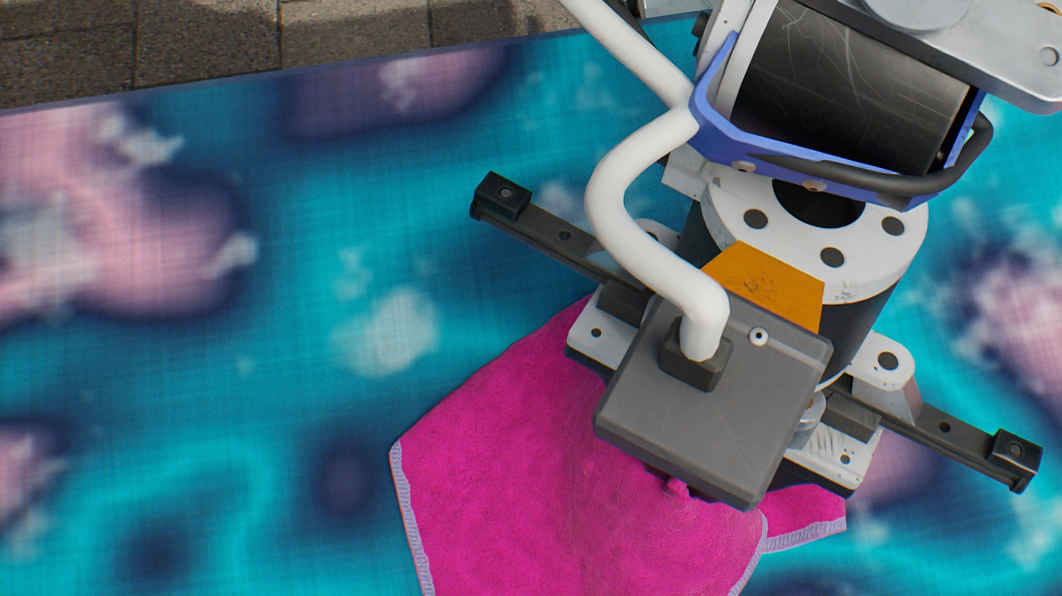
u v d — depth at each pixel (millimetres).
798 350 244
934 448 343
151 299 460
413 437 439
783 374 241
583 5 272
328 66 518
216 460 433
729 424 234
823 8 248
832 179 250
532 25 1341
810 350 244
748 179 303
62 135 488
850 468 337
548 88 524
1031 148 533
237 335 457
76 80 1249
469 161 504
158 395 442
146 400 440
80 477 422
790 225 296
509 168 504
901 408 338
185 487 427
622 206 223
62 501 417
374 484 437
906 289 497
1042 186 525
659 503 395
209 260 470
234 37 1295
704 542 402
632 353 239
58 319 450
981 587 441
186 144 493
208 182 486
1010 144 533
